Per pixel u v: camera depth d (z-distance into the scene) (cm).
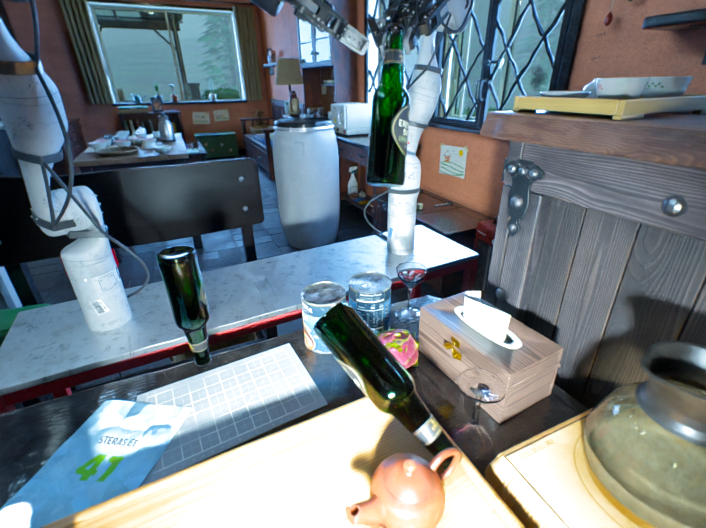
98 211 80.0
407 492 36.0
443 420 57.9
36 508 46.3
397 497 36.0
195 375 67.5
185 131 645.0
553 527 39.3
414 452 46.0
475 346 58.8
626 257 56.1
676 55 134.7
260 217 162.8
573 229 62.9
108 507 40.4
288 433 48.3
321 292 72.2
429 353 70.0
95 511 40.0
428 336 69.0
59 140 69.9
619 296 58.1
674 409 35.6
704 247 47.4
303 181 269.2
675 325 52.0
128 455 53.0
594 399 65.6
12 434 56.9
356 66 348.8
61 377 76.4
